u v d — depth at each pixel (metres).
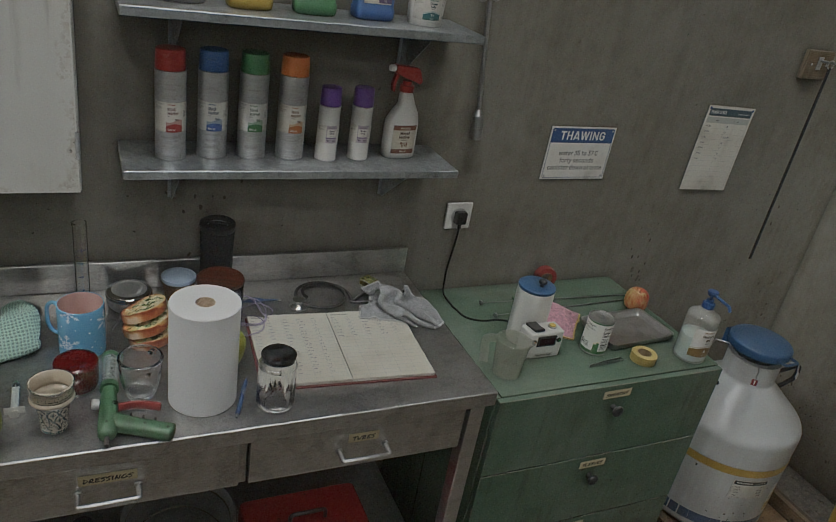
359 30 1.538
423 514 2.207
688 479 2.449
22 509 1.330
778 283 2.918
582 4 1.950
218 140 1.611
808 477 2.919
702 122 2.330
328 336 1.738
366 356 1.687
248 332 1.718
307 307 1.867
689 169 2.400
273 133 1.786
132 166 1.517
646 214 2.433
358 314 1.850
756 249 2.756
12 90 1.293
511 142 2.077
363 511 2.009
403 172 1.748
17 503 1.320
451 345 1.808
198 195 1.788
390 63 1.817
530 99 2.032
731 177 2.508
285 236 1.938
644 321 2.234
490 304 2.192
